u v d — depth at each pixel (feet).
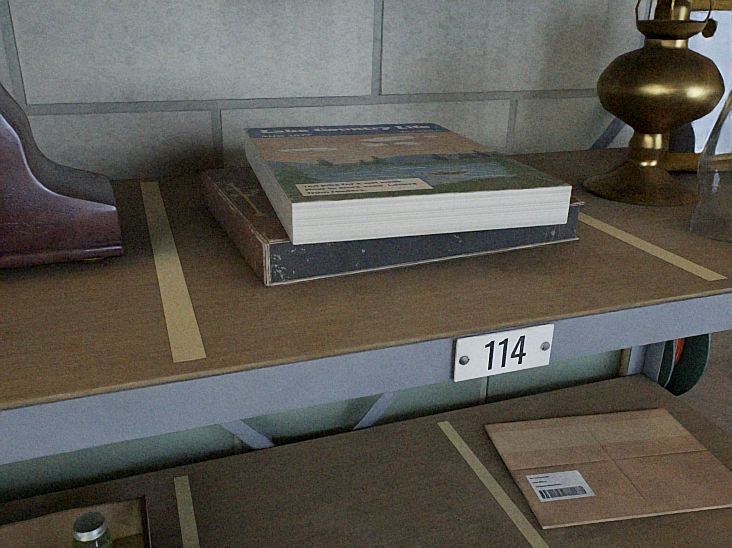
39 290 1.485
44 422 1.101
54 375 1.154
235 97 2.563
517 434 3.178
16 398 1.087
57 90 2.346
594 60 3.057
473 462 2.999
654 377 3.702
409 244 1.650
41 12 2.248
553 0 2.877
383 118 2.807
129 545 2.495
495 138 3.030
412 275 1.610
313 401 1.273
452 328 1.350
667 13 2.124
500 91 2.952
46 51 2.293
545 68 2.984
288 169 1.697
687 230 1.978
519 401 3.471
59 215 1.552
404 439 3.148
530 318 1.400
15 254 1.527
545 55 2.960
